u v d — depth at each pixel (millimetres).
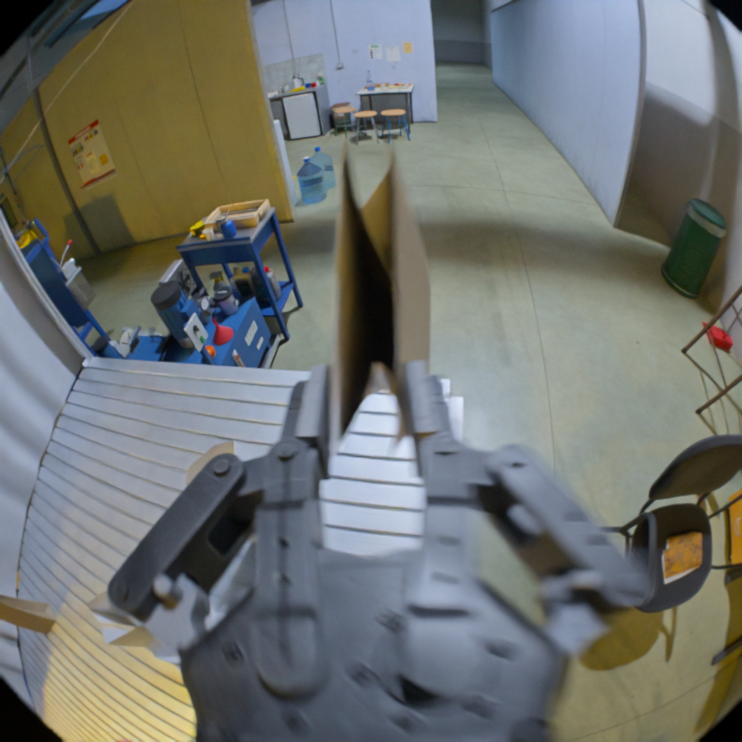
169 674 432
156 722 321
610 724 625
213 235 1663
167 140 2371
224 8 1340
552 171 3607
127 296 2802
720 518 1151
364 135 4699
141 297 2744
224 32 1548
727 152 1332
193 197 2922
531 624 55
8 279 601
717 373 1716
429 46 3818
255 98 2103
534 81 4503
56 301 1087
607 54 1820
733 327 1796
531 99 4968
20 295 672
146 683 398
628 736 497
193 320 1326
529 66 4542
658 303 2158
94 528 645
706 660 609
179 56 1661
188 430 824
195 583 75
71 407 899
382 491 699
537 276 2389
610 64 1864
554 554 71
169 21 1310
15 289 643
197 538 74
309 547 67
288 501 82
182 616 60
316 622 53
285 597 57
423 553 65
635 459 1506
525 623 55
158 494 713
